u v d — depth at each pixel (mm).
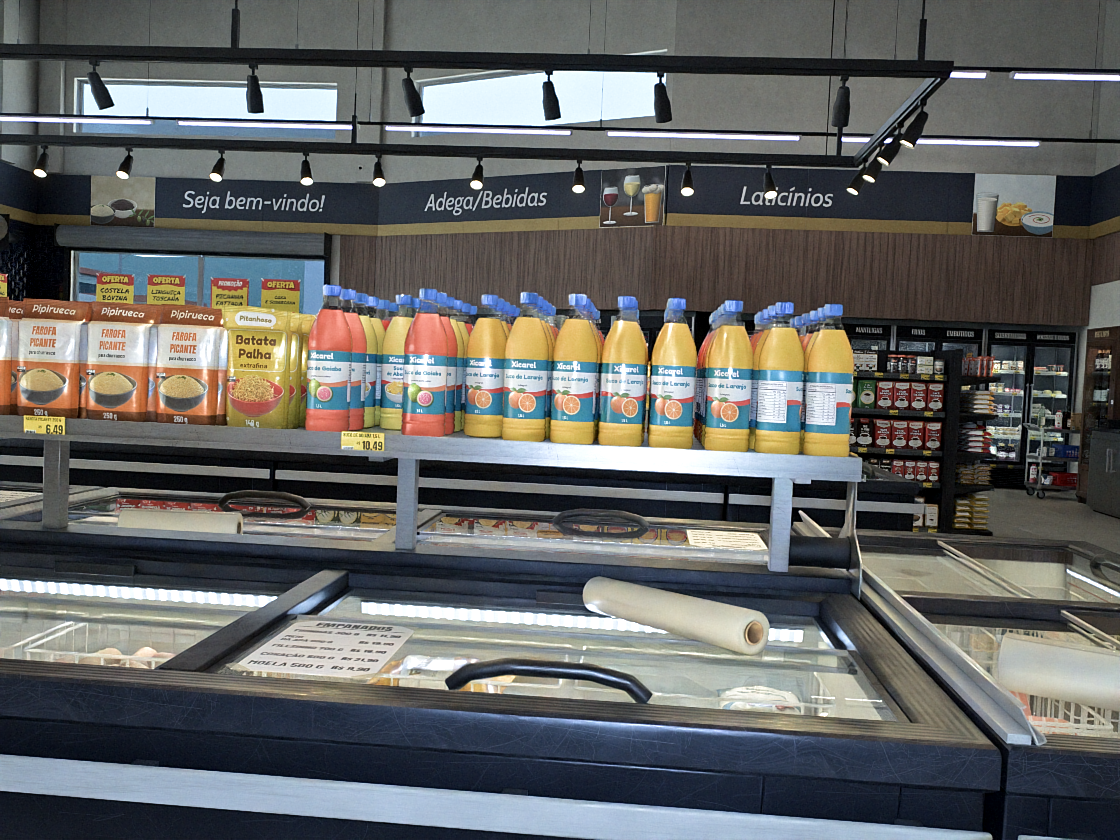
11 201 15364
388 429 2183
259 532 2813
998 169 12923
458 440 1945
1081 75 9246
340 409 1999
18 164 15568
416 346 1965
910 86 12971
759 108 13142
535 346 1954
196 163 15803
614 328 1956
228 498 3140
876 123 13026
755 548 2737
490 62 4785
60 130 15858
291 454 4973
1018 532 9128
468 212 14746
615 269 13610
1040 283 12804
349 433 1958
